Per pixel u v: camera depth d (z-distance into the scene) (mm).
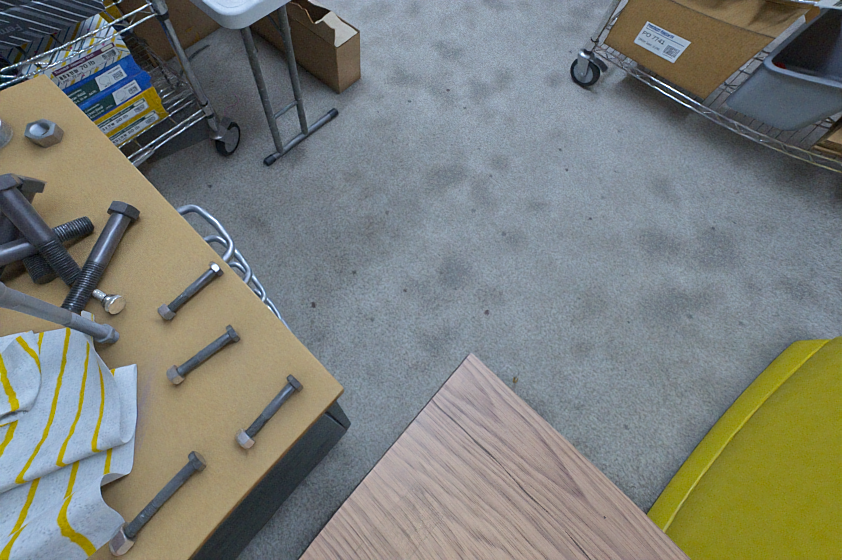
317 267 1449
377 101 1783
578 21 2038
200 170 1607
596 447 1233
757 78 1447
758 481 1046
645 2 1498
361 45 1924
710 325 1402
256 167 1620
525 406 496
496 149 1691
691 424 1272
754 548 953
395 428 1239
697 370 1338
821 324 1423
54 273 478
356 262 1461
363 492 454
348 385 1287
